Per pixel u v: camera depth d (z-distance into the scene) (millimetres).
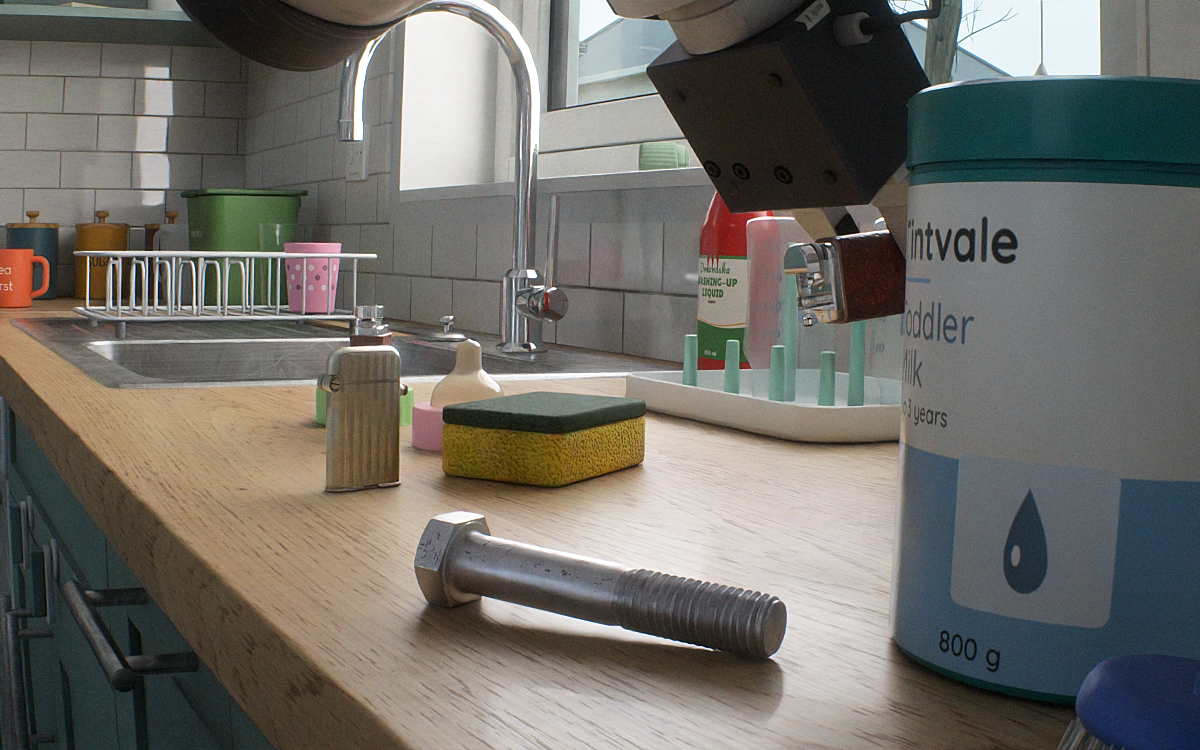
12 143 2530
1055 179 312
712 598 364
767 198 534
